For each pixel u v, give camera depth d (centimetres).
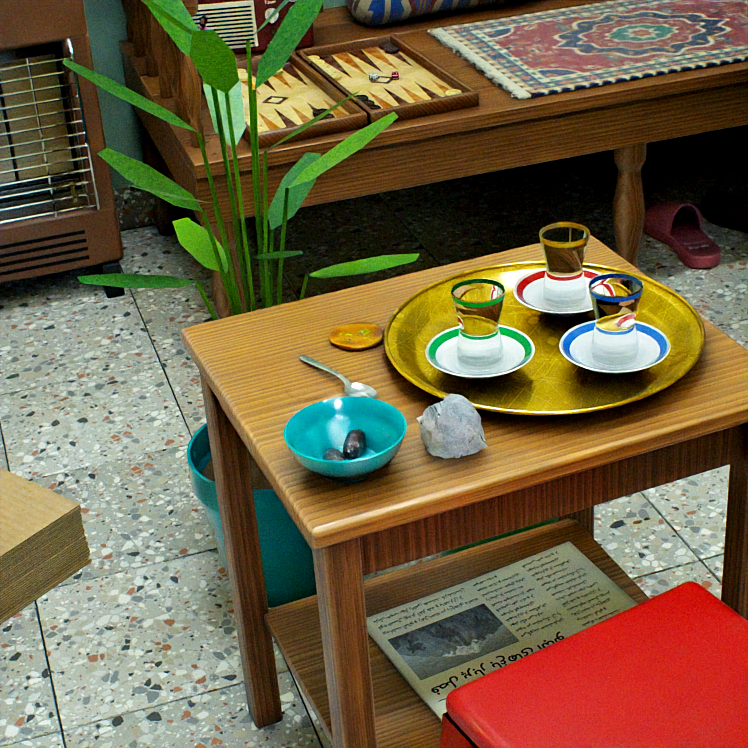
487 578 176.5
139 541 218.4
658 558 206.9
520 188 325.3
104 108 305.4
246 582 170.9
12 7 259.4
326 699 160.4
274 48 178.9
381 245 303.8
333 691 136.2
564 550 180.1
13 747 181.8
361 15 293.1
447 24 293.4
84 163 276.9
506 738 119.4
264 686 179.0
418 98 254.0
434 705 157.7
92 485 232.3
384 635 168.3
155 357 267.9
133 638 198.9
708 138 344.4
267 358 150.8
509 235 304.1
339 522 125.0
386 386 144.3
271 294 191.9
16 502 211.0
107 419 249.7
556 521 196.2
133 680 191.4
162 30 258.7
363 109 246.5
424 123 244.9
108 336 276.3
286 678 189.9
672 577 203.0
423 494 127.8
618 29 281.7
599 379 142.8
